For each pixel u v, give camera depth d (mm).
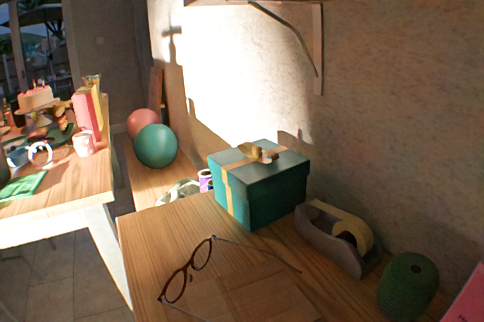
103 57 2918
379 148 385
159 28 1607
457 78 246
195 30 996
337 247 360
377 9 318
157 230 472
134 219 502
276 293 332
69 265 1271
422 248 336
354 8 352
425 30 265
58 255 1335
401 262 275
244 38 674
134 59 3110
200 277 370
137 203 1066
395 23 300
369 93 377
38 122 1198
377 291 292
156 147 1212
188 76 1222
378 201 407
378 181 400
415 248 348
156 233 464
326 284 341
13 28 2348
